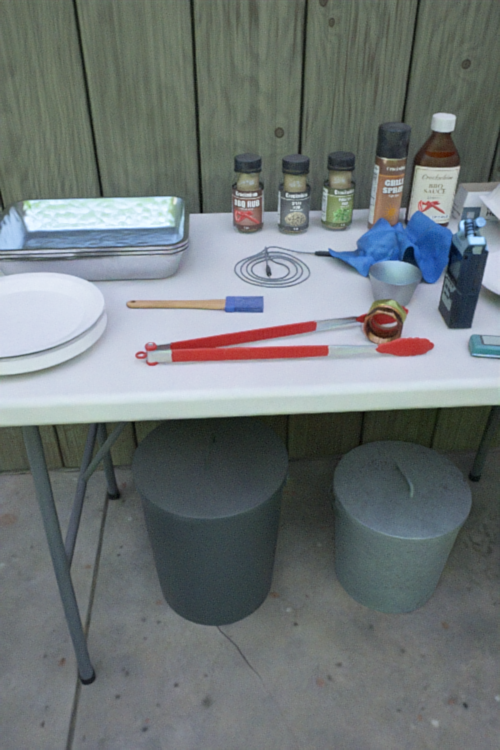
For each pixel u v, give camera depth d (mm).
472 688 1236
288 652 1297
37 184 1273
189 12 1118
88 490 1669
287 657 1288
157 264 1011
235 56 1162
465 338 891
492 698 1220
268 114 1225
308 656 1290
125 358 852
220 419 1329
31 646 1309
